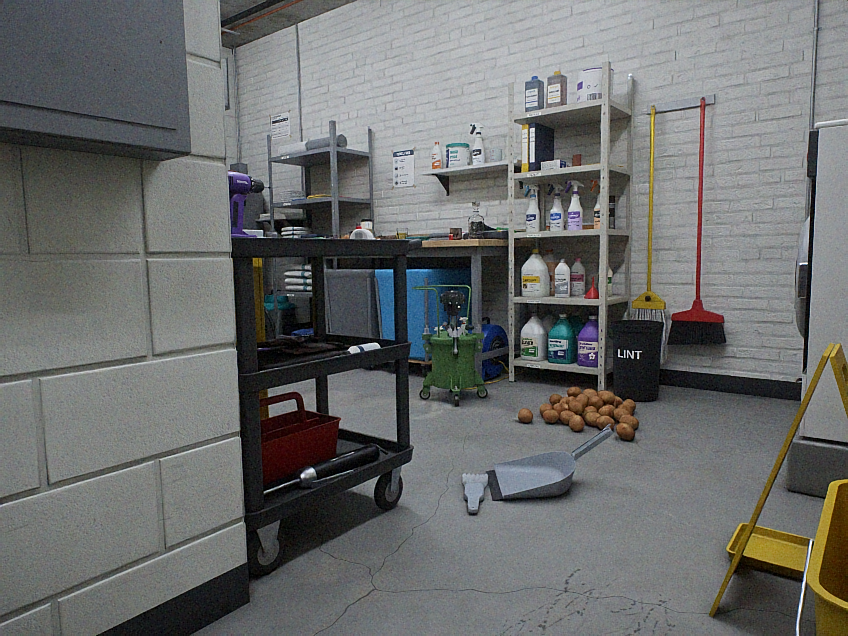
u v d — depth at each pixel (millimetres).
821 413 1907
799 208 3084
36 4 889
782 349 3189
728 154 3265
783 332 3177
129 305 1137
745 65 3173
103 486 1116
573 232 3408
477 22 4164
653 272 3571
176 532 1237
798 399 3157
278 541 1528
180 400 1229
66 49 924
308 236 4902
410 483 2101
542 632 1260
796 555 1552
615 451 2403
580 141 3774
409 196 4682
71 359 1060
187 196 1219
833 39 2931
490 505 1905
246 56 5784
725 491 1983
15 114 877
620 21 3553
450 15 4292
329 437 1865
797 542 1603
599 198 3454
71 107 934
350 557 1590
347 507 1909
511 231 3654
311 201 4728
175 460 1227
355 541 1679
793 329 3147
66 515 1067
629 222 3578
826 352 1201
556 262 3810
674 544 1630
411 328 3885
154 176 1163
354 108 4961
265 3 4713
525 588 1427
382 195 4851
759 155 3169
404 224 4737
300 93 5349
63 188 1037
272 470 1700
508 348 3877
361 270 4082
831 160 1832
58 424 1049
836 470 1882
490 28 4104
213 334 1283
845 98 2921
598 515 1818
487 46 4129
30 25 885
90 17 949
